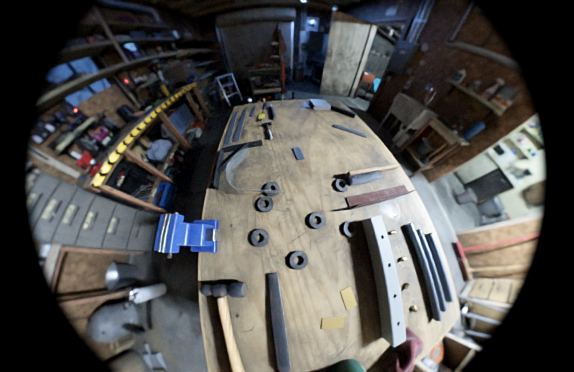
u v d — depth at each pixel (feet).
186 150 4.836
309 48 8.751
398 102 3.592
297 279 0.580
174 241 0.445
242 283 0.519
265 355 0.280
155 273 1.960
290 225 0.782
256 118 1.583
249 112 1.715
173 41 3.146
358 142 1.284
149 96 3.277
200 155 4.779
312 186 0.952
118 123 2.029
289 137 1.306
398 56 3.121
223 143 1.285
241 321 0.411
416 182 3.810
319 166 1.068
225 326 0.340
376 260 0.549
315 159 1.116
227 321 0.367
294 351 0.300
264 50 8.966
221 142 1.298
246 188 0.947
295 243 0.712
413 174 3.733
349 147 1.225
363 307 0.429
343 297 0.487
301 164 1.081
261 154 1.159
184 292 1.865
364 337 0.302
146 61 2.222
